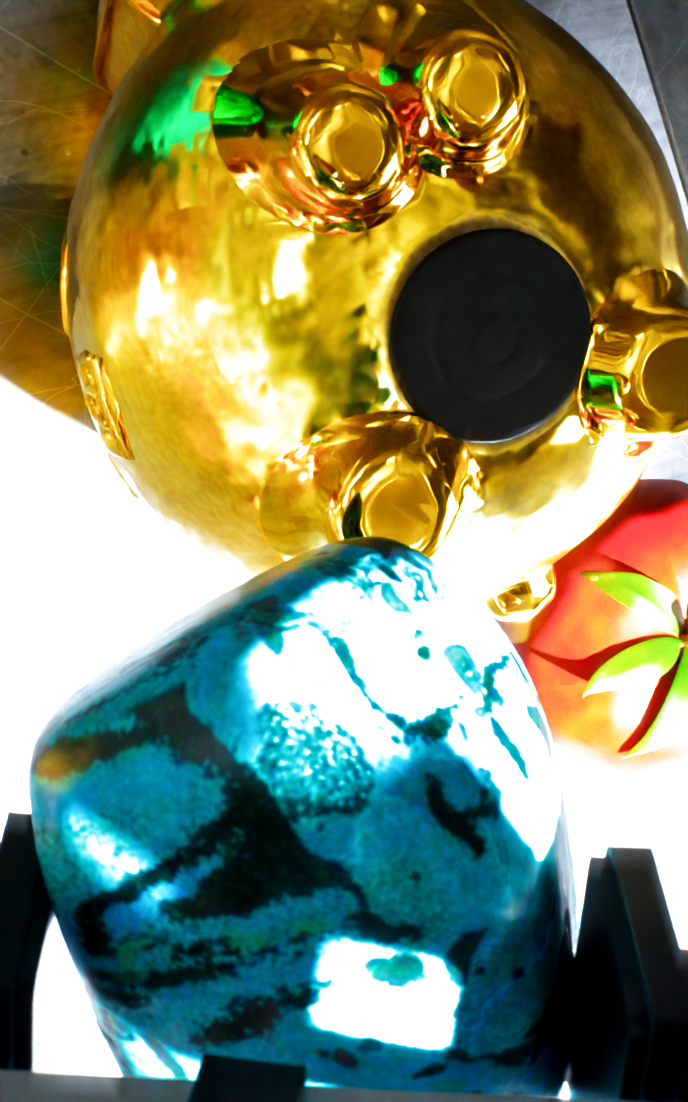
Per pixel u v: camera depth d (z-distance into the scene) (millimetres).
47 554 401
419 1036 229
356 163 302
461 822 226
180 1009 228
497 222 316
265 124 309
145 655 235
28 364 401
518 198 317
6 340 400
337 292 313
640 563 394
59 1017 251
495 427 322
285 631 228
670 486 408
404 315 313
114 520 405
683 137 451
